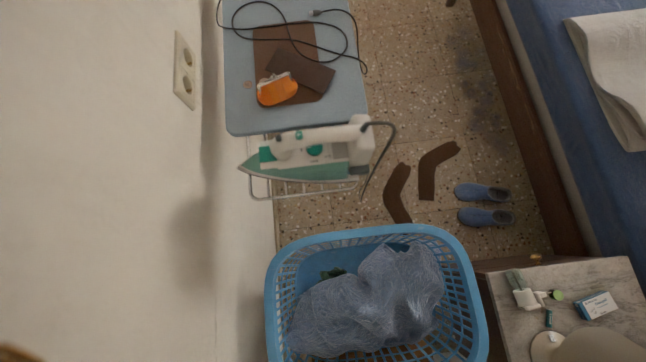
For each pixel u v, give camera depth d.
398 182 1.474
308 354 0.825
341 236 0.757
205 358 0.538
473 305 0.701
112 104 0.374
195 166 0.598
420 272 0.800
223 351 0.622
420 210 1.440
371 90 1.638
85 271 0.302
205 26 0.765
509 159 1.498
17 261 0.238
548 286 0.825
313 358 0.882
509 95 1.313
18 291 0.236
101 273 0.323
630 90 0.968
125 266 0.361
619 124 0.978
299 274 0.947
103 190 0.341
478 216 1.360
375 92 1.633
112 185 0.356
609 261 0.838
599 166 0.959
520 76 1.240
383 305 0.750
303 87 0.658
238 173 0.899
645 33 1.019
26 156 0.256
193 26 0.682
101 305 0.317
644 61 1.023
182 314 0.478
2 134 0.239
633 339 0.782
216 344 0.592
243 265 0.834
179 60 0.566
